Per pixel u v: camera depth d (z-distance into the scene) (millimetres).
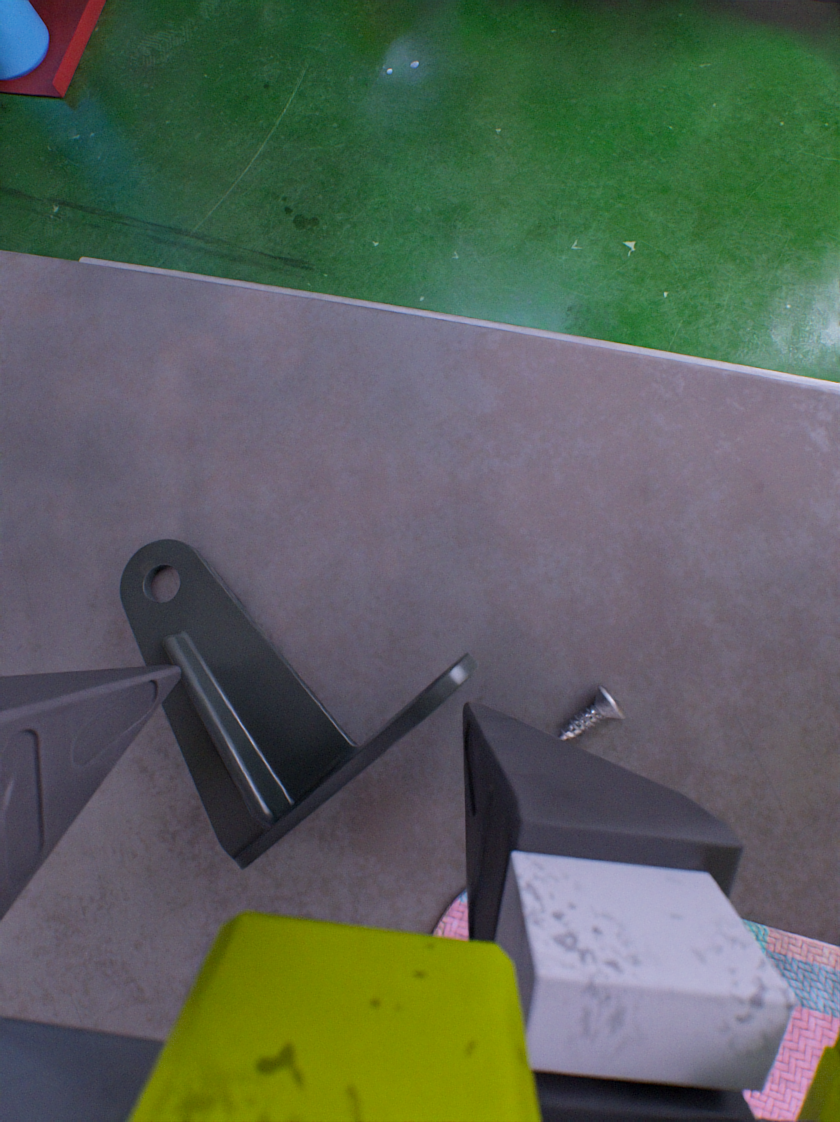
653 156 1073
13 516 142
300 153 1169
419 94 1160
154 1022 117
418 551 128
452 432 132
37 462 144
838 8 1084
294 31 1229
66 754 78
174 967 119
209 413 140
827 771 111
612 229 1057
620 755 116
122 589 131
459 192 1109
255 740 121
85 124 1254
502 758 72
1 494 143
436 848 117
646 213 1055
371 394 136
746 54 1089
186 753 122
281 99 1200
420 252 1096
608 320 1027
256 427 138
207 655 126
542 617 122
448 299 1072
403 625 126
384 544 129
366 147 1153
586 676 119
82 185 1224
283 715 122
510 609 123
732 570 119
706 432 125
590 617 121
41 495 142
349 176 1145
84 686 85
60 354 148
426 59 1174
